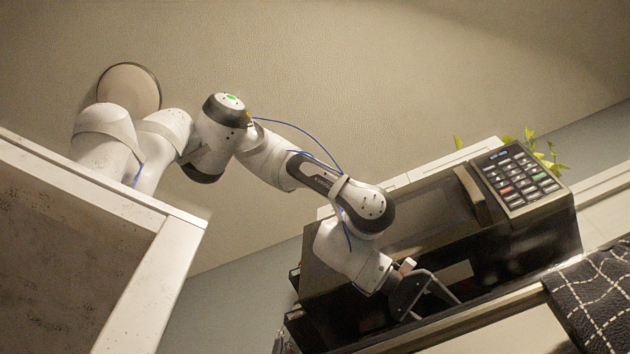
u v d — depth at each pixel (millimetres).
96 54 2234
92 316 517
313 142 2404
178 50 2232
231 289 2388
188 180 2485
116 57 2241
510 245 1222
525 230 1205
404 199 1512
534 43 2202
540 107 2323
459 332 522
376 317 1308
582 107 2318
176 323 2312
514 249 1226
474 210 1287
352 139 2397
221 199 2525
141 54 2237
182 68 2265
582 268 503
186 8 2157
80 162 713
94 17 2164
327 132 2385
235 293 2337
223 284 2468
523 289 525
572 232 1208
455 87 2293
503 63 2243
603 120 2221
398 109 2338
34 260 490
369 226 1009
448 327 528
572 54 2216
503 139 1921
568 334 467
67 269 493
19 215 469
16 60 2236
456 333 523
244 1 2147
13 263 492
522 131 2372
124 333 314
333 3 2151
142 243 436
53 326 526
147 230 431
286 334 1886
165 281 381
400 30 2194
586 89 2282
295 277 1567
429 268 1247
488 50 2221
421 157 2430
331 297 1273
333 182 1045
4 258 490
